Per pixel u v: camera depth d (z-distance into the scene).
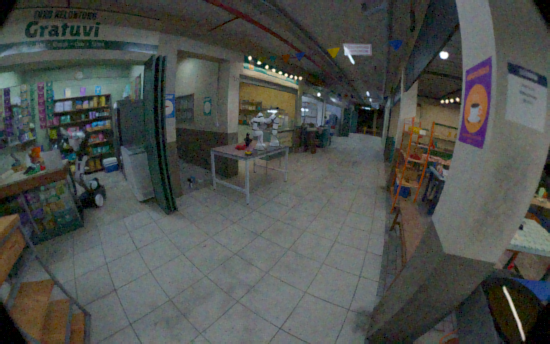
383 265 1.392
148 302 0.871
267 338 0.790
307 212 2.451
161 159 1.909
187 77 3.726
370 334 0.690
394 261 1.417
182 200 2.519
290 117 5.721
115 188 2.547
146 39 1.524
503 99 0.225
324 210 2.507
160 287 1.042
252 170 4.085
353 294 1.122
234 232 1.940
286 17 1.940
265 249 1.705
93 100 2.701
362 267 1.412
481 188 0.326
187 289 1.099
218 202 2.584
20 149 1.112
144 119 1.877
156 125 1.832
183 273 1.252
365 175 4.076
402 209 1.670
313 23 2.156
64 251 0.916
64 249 0.938
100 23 0.950
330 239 1.870
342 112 11.035
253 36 2.815
